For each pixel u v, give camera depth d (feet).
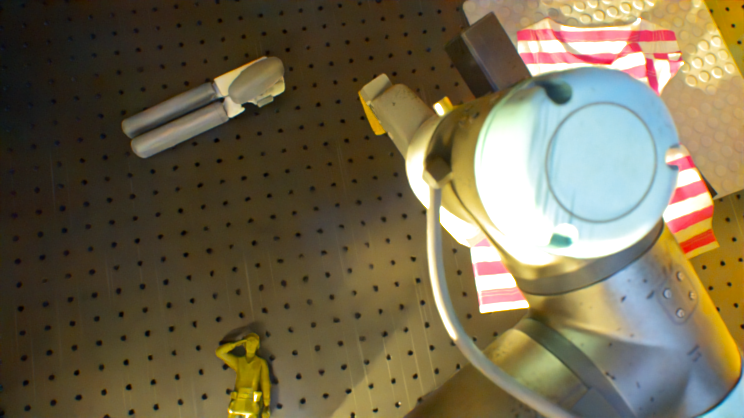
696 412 0.601
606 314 0.585
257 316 1.768
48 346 1.689
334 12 2.029
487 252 1.877
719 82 2.112
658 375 0.579
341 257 1.836
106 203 1.799
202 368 1.718
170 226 1.803
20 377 1.662
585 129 0.492
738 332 1.915
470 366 0.655
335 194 1.881
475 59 0.997
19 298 1.710
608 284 0.572
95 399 1.669
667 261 0.582
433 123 0.829
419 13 2.076
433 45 2.040
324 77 1.970
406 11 2.059
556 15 2.106
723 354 0.607
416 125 1.027
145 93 1.892
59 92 1.864
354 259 1.839
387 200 1.894
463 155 0.607
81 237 1.768
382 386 1.759
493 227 0.612
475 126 0.591
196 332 1.740
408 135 1.026
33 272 1.731
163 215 1.809
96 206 1.794
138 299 1.744
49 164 1.808
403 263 1.852
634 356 0.580
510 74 1.016
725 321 1.919
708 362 0.595
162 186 1.829
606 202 0.502
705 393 0.597
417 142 0.868
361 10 2.042
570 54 2.066
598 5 2.134
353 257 1.840
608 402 0.567
